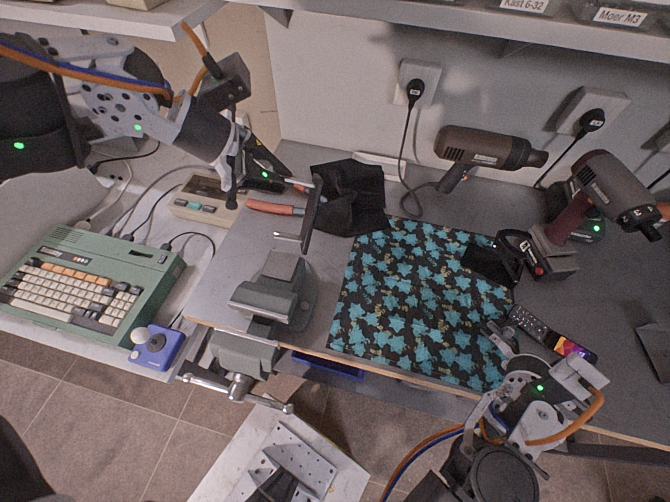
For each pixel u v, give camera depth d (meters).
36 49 0.185
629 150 0.609
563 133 0.585
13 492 0.145
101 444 1.115
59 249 0.672
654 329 0.530
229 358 0.404
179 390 1.229
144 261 0.661
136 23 0.404
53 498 0.153
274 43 0.614
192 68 0.735
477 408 0.306
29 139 0.202
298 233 0.641
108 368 1.268
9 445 0.153
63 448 1.104
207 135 0.284
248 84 0.259
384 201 0.698
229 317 0.530
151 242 0.759
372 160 0.779
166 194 0.855
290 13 0.560
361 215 0.672
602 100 0.518
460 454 0.319
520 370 0.356
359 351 0.503
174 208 0.767
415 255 0.616
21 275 0.627
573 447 0.989
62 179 0.714
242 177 0.313
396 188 0.727
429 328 0.528
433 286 0.576
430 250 0.624
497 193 0.728
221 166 0.298
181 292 0.684
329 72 0.636
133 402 1.198
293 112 0.744
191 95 0.272
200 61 0.714
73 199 0.752
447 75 0.581
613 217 0.436
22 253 0.665
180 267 0.698
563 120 0.568
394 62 0.586
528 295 0.573
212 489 0.691
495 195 0.724
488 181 0.752
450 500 0.271
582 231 0.625
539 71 0.535
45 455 1.089
